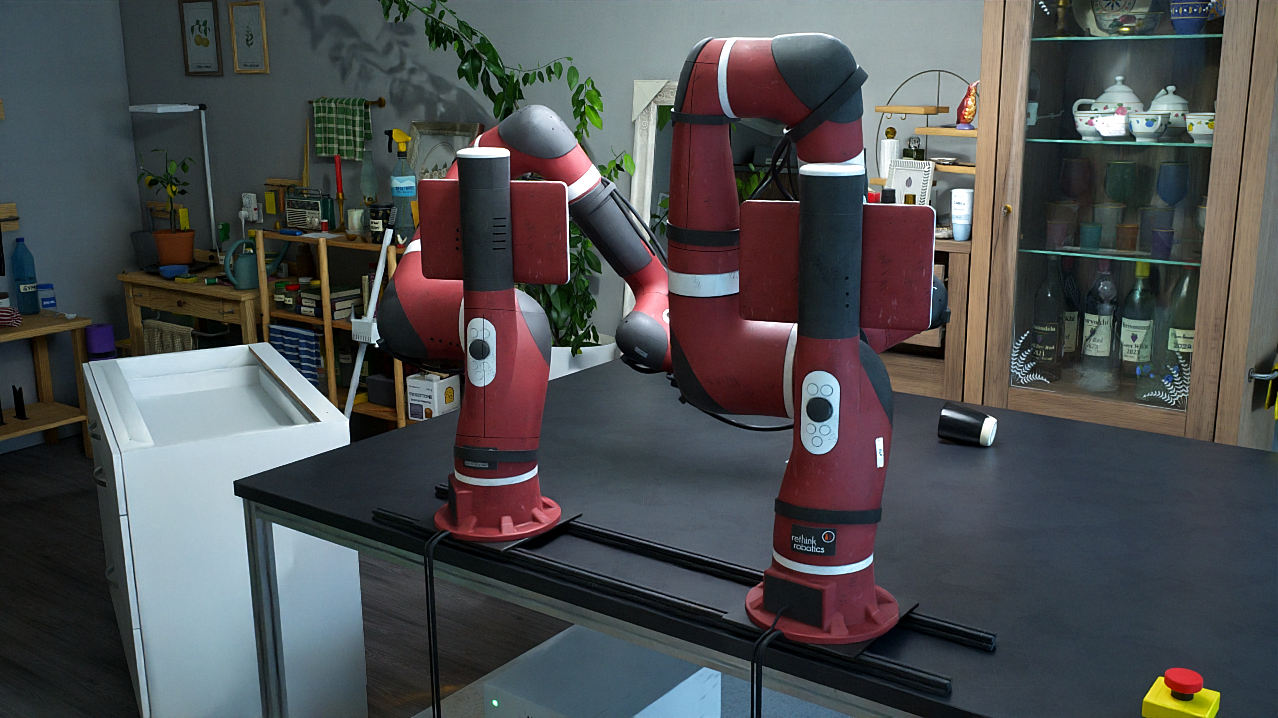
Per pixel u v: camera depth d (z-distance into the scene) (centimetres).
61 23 547.0
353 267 504.6
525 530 196.9
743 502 218.7
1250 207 246.5
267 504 227.7
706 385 170.4
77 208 564.0
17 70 534.2
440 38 378.4
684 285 168.9
